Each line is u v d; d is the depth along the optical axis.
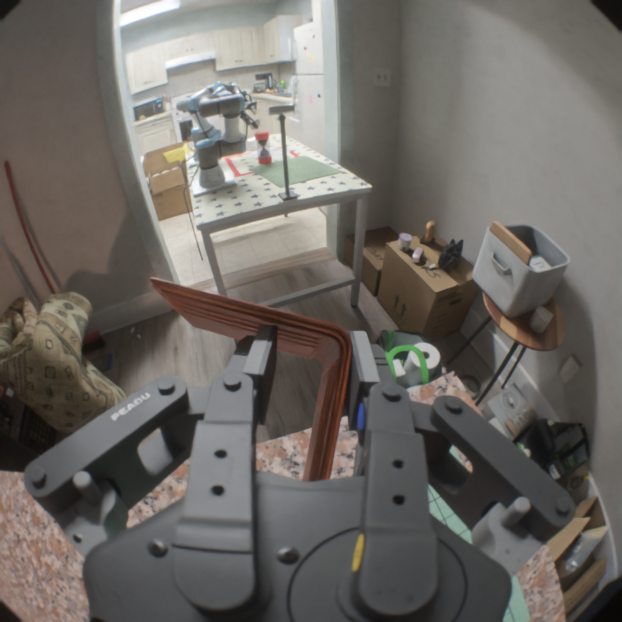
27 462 0.662
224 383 0.079
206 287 1.856
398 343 1.307
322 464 0.104
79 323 0.877
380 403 0.078
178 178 2.369
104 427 0.057
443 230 1.462
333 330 0.114
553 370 0.947
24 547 0.123
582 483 0.689
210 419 0.067
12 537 0.122
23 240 1.004
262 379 0.090
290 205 1.095
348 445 0.283
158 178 2.277
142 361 1.469
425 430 0.075
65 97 0.685
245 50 3.167
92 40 0.542
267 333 0.113
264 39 3.116
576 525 0.490
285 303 1.453
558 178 0.692
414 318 1.387
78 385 0.779
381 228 1.898
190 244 2.241
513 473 0.050
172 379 0.080
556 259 0.777
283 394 1.330
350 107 1.281
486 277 0.871
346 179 1.223
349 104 1.267
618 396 0.574
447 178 1.284
